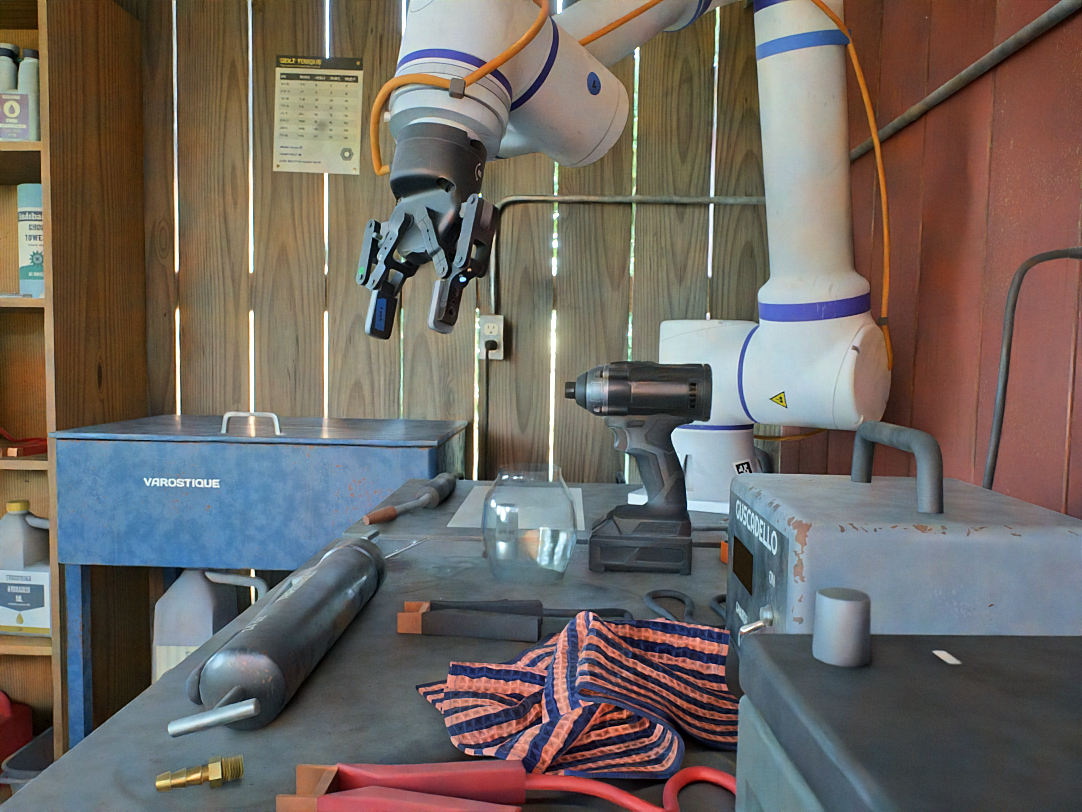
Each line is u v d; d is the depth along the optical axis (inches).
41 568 71.71
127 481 64.25
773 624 21.07
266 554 64.15
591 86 30.39
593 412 37.68
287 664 21.55
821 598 9.93
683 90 79.32
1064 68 35.57
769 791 9.59
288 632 22.66
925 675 9.54
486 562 38.40
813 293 45.78
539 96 29.33
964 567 19.15
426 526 45.98
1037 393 37.13
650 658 23.06
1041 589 19.11
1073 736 8.06
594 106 30.77
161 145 81.84
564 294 81.08
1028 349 37.93
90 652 67.03
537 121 30.30
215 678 20.93
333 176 81.31
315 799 16.62
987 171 42.05
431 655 26.59
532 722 20.91
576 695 20.04
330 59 80.49
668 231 80.25
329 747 20.35
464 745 19.68
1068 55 35.30
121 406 78.75
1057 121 36.01
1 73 68.17
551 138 31.24
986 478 28.46
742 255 80.09
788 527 20.02
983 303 42.43
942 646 10.51
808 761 8.37
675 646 24.42
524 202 80.67
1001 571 19.12
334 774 17.65
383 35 80.21
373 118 27.76
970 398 43.30
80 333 71.91
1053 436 35.84
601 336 81.19
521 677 22.15
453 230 26.25
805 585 19.37
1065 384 35.05
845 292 45.70
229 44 80.91
